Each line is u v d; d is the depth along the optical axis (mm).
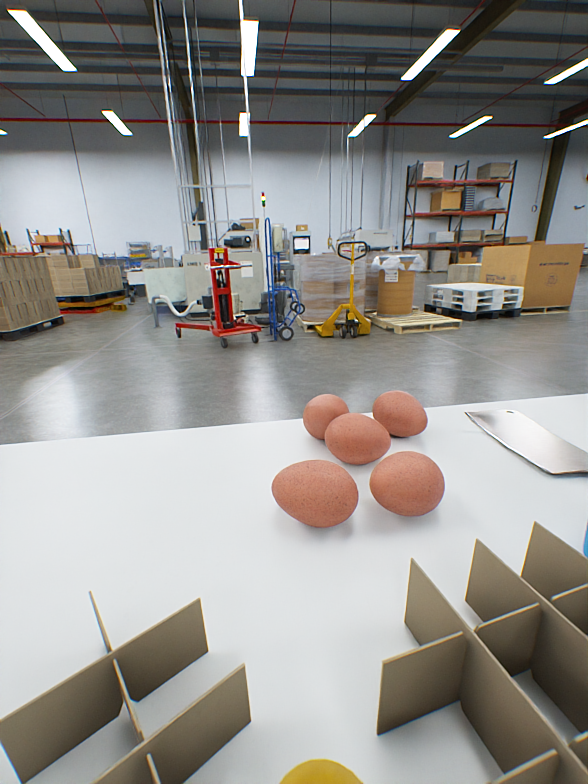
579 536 316
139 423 2638
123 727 197
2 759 186
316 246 18395
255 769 179
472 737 189
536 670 210
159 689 214
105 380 3608
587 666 180
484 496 371
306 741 189
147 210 16825
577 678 186
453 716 197
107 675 191
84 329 6334
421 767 178
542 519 337
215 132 16164
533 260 6060
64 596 275
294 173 17145
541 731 150
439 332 5225
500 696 170
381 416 480
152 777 160
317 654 230
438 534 324
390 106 16291
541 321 5760
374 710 201
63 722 182
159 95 15079
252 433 518
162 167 16335
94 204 16455
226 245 7487
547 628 199
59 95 14785
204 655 231
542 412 555
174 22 10246
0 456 478
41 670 226
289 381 3410
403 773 176
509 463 426
